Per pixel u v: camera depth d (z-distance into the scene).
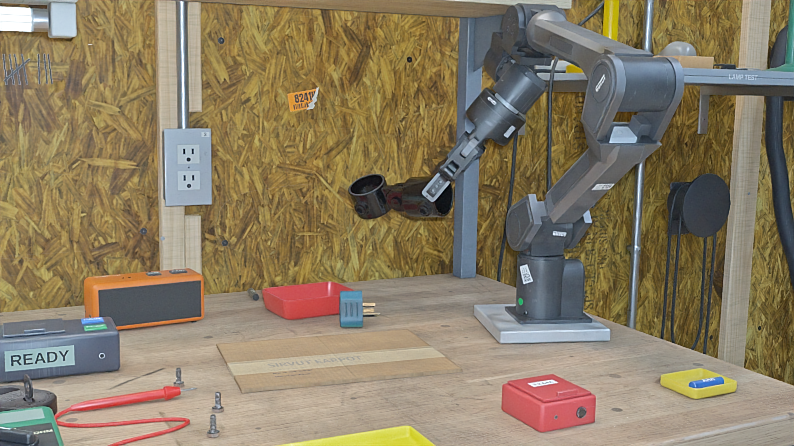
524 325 1.167
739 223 1.919
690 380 0.998
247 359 1.041
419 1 1.219
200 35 1.348
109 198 1.337
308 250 1.495
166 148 1.301
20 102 1.264
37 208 1.293
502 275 1.680
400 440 0.808
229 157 1.412
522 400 0.864
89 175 1.320
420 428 0.848
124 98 1.327
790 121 1.974
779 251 2.016
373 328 1.202
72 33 1.014
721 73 1.482
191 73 1.348
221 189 1.413
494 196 1.647
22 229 1.288
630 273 1.798
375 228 1.546
